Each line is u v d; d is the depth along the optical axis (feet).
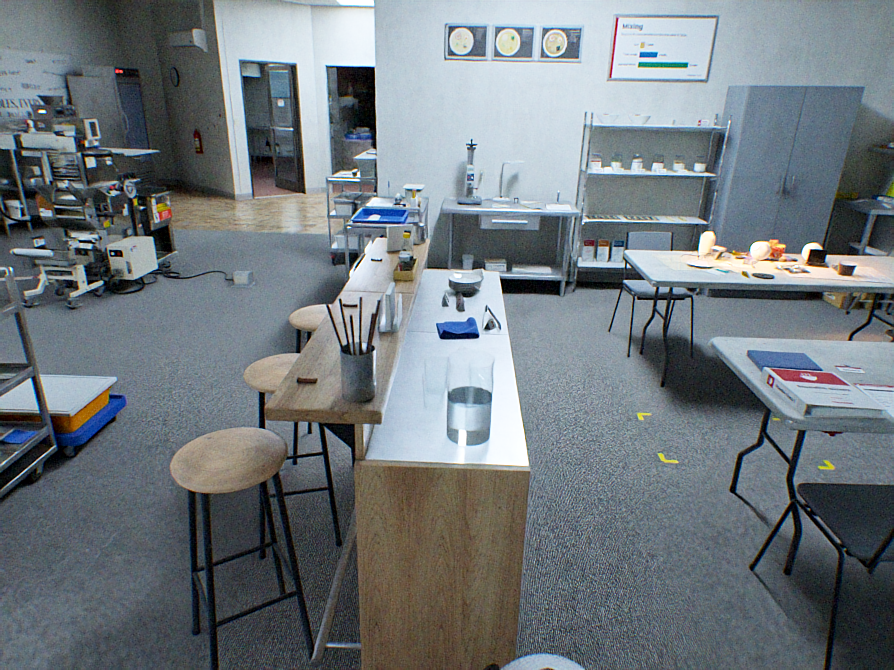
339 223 28.374
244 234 25.713
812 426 6.793
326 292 18.586
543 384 12.984
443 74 18.198
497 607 5.279
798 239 18.113
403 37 17.872
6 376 8.794
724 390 12.930
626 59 17.891
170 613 7.142
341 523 8.658
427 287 9.229
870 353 8.581
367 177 20.031
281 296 18.119
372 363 4.660
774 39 17.617
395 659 5.537
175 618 7.077
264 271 20.567
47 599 7.317
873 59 17.740
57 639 6.801
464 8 17.552
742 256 13.559
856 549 6.250
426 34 17.825
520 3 17.464
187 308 16.934
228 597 7.374
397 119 18.699
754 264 13.092
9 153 23.851
